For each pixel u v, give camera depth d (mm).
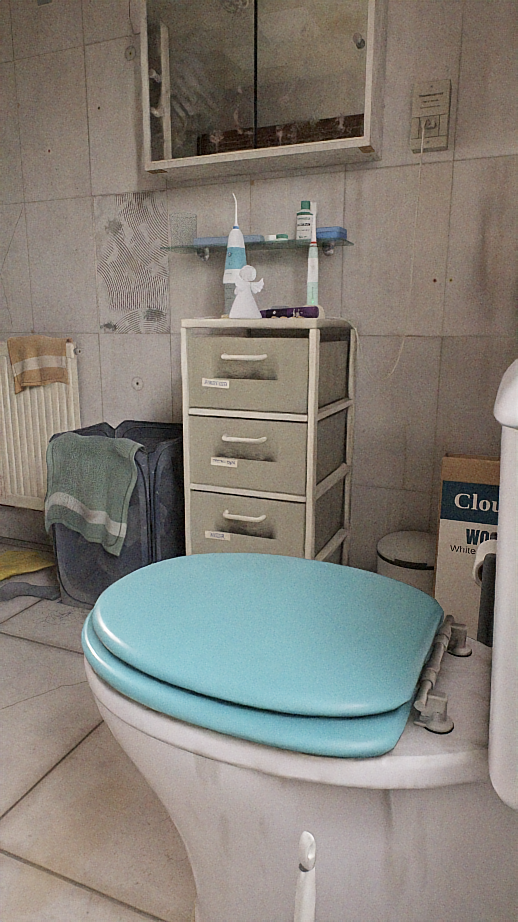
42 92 1890
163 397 1933
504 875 612
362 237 1599
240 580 822
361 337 1650
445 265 1533
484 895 619
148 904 852
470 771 560
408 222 1548
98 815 1007
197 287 1813
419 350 1598
